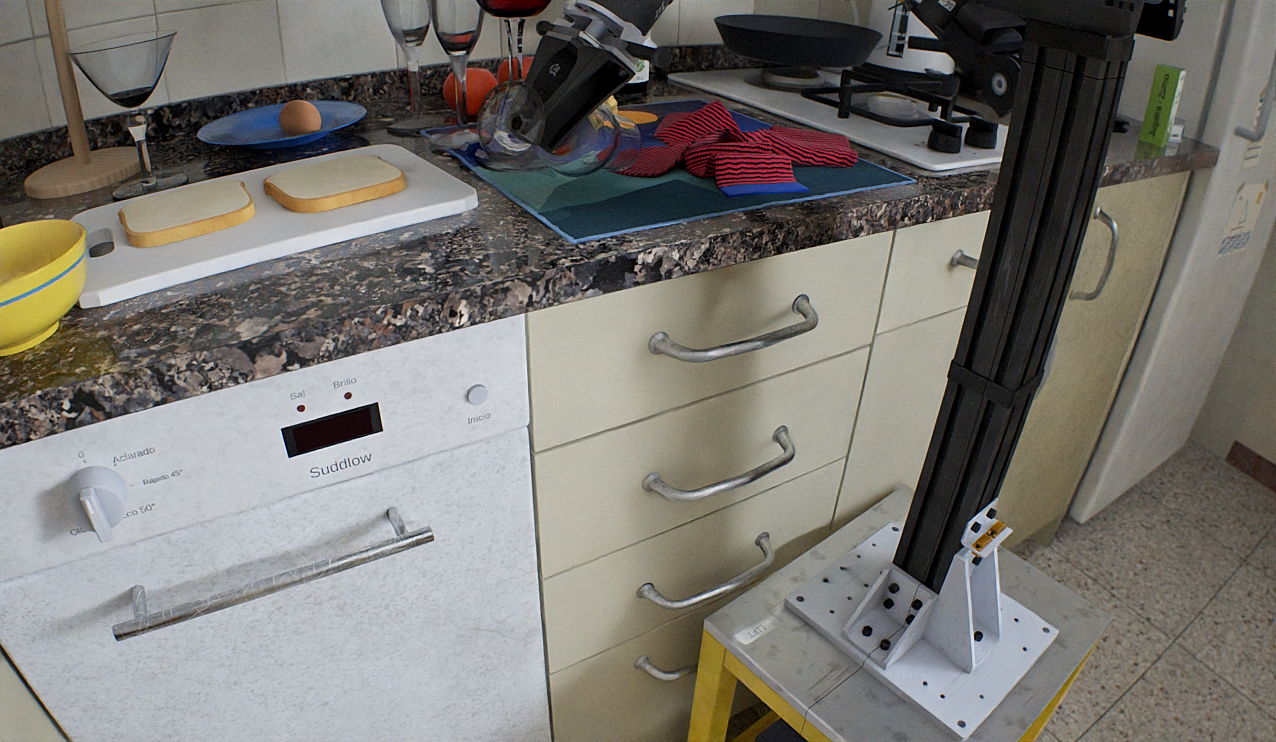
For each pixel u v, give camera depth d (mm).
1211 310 1369
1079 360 1162
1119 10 398
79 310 455
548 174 689
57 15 623
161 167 733
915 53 1116
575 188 656
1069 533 1580
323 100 889
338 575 583
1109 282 1095
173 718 559
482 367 559
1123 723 1154
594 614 793
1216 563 1478
